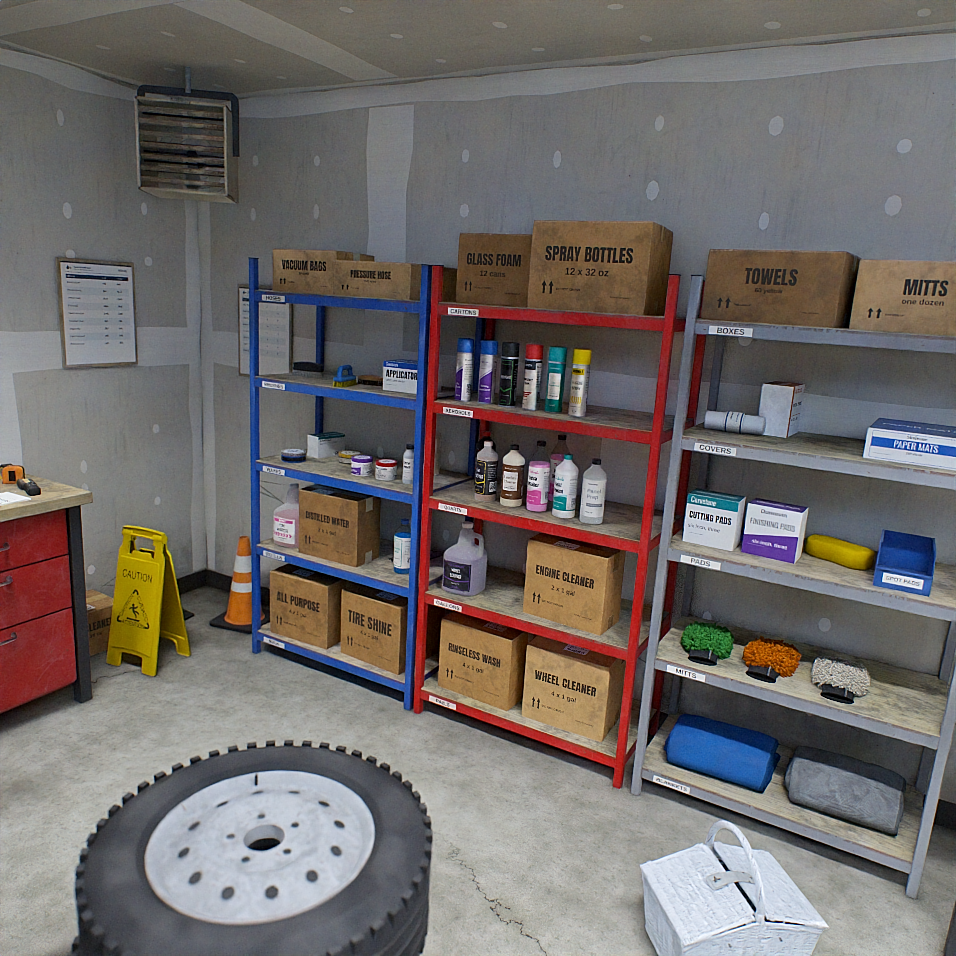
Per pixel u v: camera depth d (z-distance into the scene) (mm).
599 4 2309
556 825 2618
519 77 3044
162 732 3017
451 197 3283
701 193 2780
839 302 2258
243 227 3894
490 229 3218
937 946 2206
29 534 2863
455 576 3105
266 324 3908
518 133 3086
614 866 2443
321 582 3496
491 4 2361
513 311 2725
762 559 2516
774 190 2660
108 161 3564
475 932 2158
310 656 3524
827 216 2593
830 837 2482
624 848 2527
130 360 3815
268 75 3317
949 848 2622
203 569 4463
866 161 2511
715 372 2830
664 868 2161
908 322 2199
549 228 2648
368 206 3499
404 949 1419
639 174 2877
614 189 2933
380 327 3579
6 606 2831
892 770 2789
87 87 3424
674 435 2510
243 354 4024
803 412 2734
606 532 2710
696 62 2714
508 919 2210
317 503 3400
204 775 1697
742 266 2371
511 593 3173
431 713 3270
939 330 2161
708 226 2787
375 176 3453
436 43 2759
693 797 2813
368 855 1505
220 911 1373
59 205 3402
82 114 3424
